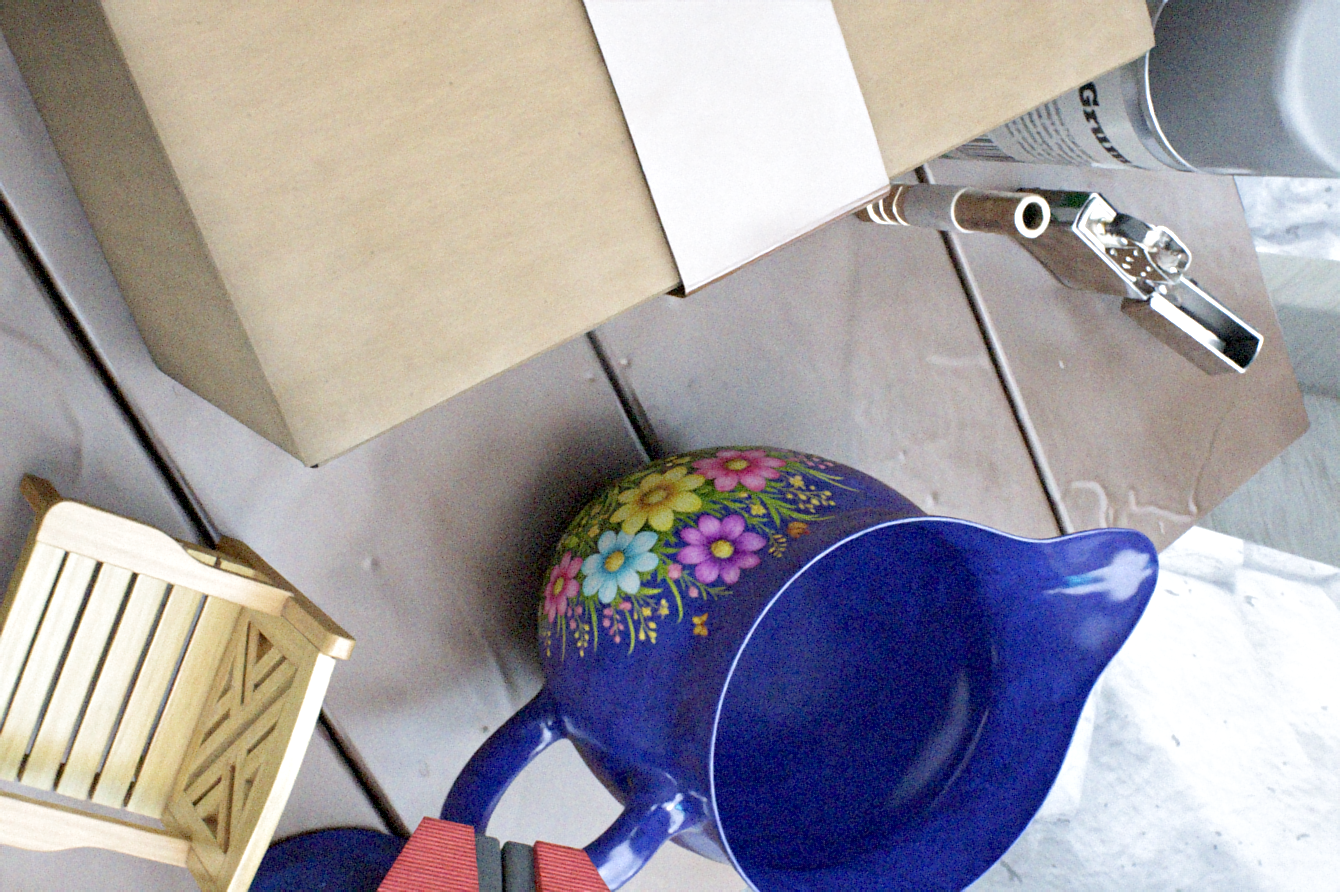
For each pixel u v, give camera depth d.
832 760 0.454
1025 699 0.402
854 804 0.437
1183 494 0.569
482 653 0.455
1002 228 0.431
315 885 0.420
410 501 0.438
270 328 0.283
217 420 0.411
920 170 0.498
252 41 0.273
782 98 0.320
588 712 0.394
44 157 0.382
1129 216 0.474
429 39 0.288
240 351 0.295
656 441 0.470
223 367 0.317
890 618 0.457
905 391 0.507
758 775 0.458
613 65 0.303
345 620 0.435
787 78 0.320
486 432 0.445
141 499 0.405
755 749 0.467
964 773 0.411
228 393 0.326
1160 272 0.477
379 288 0.291
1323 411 0.618
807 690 0.472
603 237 0.309
